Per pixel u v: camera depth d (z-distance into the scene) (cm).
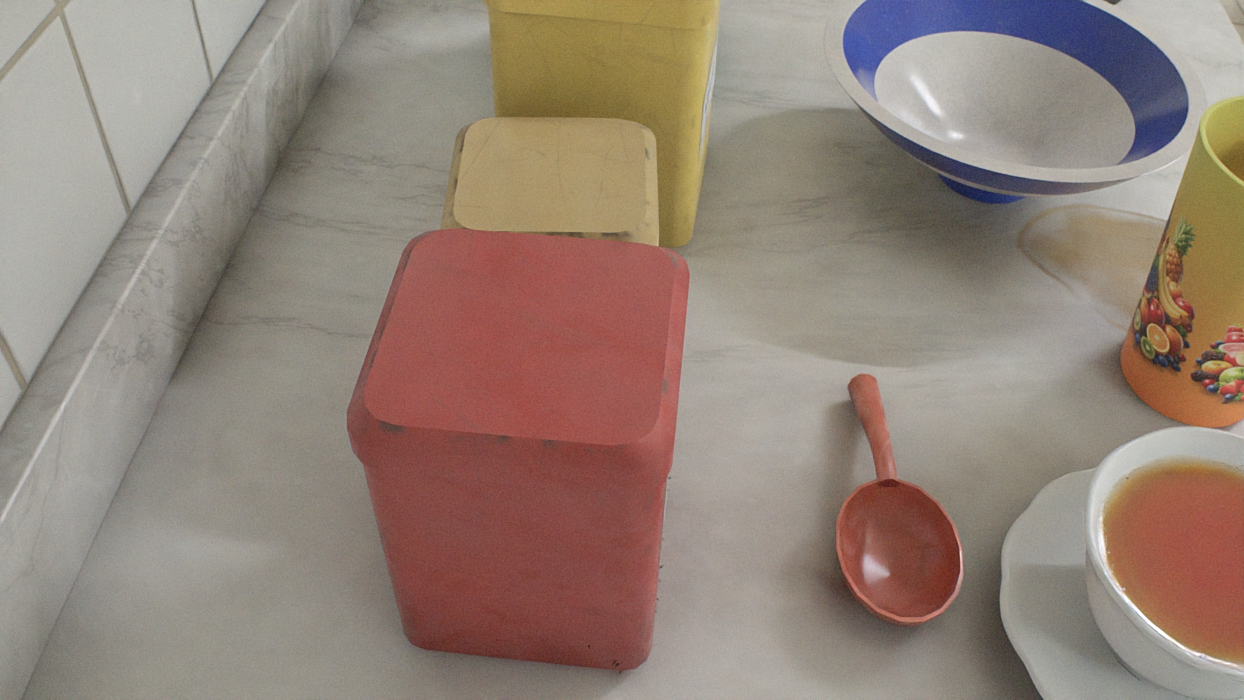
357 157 60.7
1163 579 37.6
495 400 32.5
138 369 46.1
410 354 33.6
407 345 33.9
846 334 52.5
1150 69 58.0
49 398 40.6
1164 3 75.7
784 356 51.5
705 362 51.1
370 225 56.9
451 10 71.4
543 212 42.9
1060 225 58.5
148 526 44.1
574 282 35.9
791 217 58.2
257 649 40.6
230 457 46.6
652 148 46.4
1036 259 56.6
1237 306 43.7
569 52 48.5
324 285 53.8
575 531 34.1
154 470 46.0
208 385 49.3
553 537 34.5
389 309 35.1
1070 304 54.4
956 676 40.7
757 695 40.1
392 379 32.9
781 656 41.2
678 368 34.1
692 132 51.0
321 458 46.8
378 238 56.2
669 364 33.8
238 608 41.8
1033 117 61.4
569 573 35.8
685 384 50.2
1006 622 40.1
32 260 40.3
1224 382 46.8
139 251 46.3
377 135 62.1
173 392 49.0
